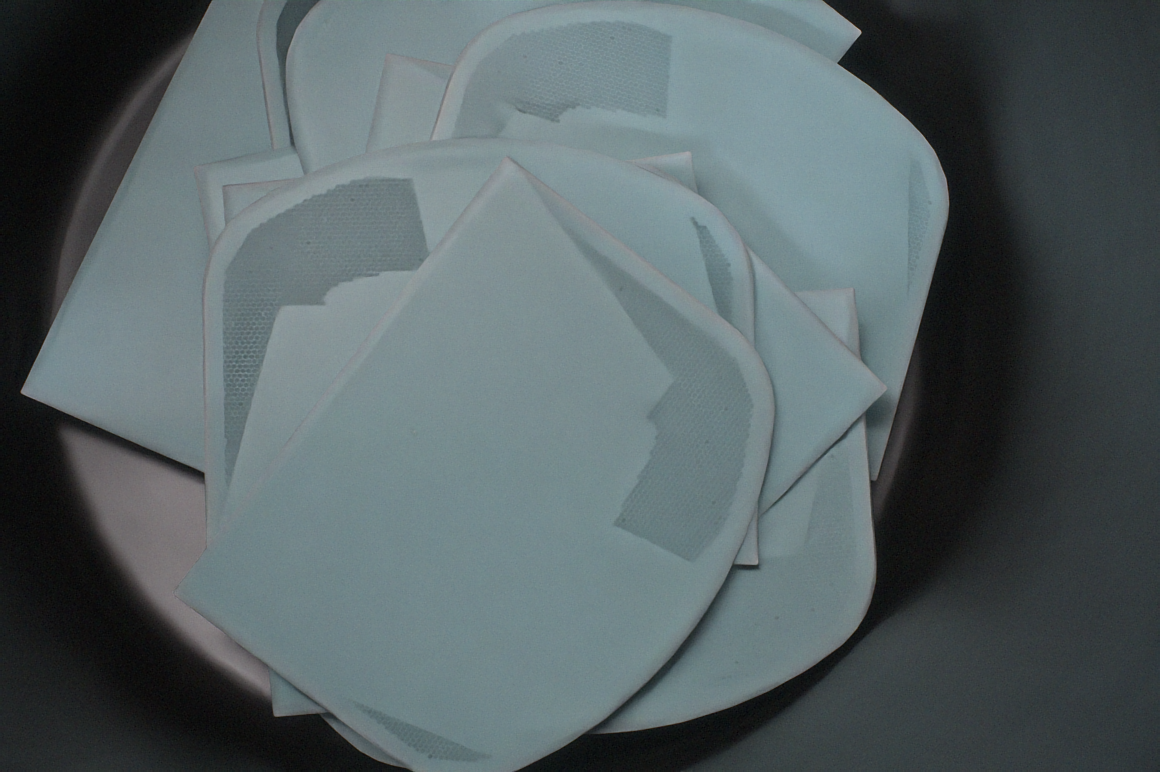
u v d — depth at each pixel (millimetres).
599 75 433
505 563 407
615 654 408
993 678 306
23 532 415
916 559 426
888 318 434
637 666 409
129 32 465
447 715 406
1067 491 350
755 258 417
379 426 406
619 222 412
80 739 328
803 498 419
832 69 437
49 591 405
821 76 436
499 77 431
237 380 407
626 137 432
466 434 407
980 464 416
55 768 298
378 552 406
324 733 434
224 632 404
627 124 432
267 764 401
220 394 407
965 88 433
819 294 420
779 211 434
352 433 406
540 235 409
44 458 444
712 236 413
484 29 432
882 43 460
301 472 405
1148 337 342
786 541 418
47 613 392
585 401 409
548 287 409
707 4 450
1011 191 422
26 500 429
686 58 434
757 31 436
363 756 431
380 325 407
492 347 408
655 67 434
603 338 409
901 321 434
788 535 418
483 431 407
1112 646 270
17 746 297
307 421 406
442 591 406
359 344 409
